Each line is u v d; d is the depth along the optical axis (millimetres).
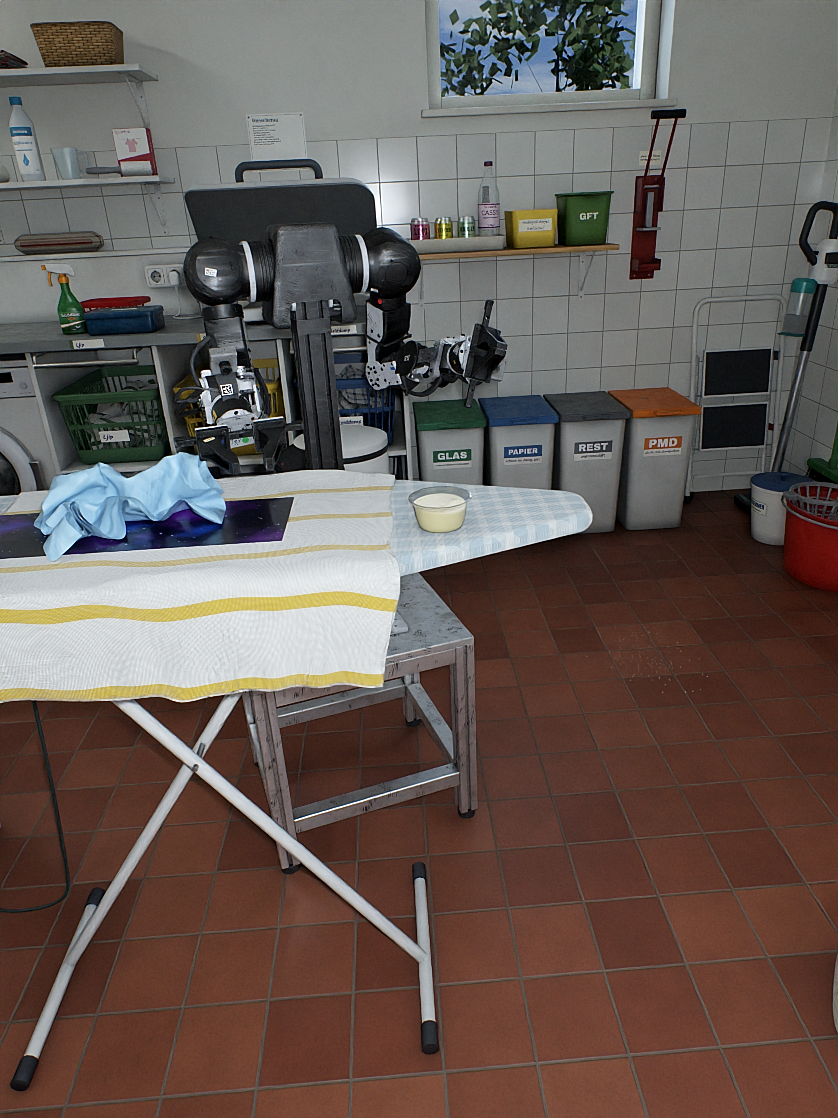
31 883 1604
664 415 2925
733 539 3028
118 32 2572
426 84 2785
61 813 1790
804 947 1388
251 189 2456
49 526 996
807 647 2293
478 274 3072
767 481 2925
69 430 2684
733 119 2893
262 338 2512
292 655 903
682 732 1957
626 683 2165
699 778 1801
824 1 2751
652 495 3084
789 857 1576
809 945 1391
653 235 3043
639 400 3053
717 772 1817
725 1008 1291
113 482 1035
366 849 1647
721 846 1611
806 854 1581
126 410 2875
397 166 2892
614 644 2357
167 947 1448
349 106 2800
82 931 1375
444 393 3267
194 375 1076
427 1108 1169
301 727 2048
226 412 1037
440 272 3060
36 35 2477
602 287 3122
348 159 2872
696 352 3210
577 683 2176
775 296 3158
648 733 1960
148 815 1771
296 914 1503
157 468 1045
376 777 1855
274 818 1522
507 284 3095
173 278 2847
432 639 1520
